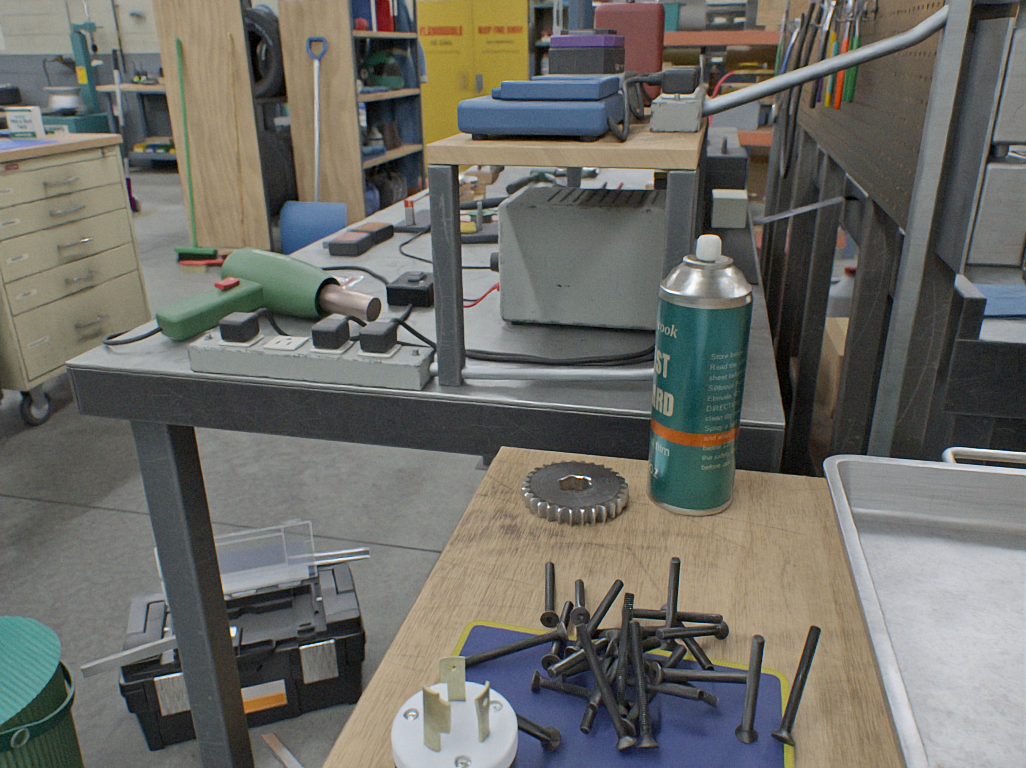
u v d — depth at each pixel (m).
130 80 8.784
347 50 4.861
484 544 0.565
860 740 0.402
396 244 1.417
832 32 1.576
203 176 4.952
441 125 7.946
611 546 0.561
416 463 2.577
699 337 0.544
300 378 0.830
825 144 1.699
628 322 0.950
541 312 0.971
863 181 1.238
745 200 1.481
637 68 1.121
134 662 1.444
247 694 1.528
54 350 2.846
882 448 0.940
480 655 0.447
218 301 0.965
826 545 0.560
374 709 0.424
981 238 0.798
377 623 1.858
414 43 5.938
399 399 0.811
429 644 0.470
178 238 5.746
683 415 0.569
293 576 1.664
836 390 2.345
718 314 0.537
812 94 1.555
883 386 0.914
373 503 2.351
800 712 0.420
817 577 0.526
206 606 1.031
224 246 5.100
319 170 5.002
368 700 0.430
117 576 2.035
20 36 9.150
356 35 4.919
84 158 2.911
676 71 0.813
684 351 0.552
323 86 4.976
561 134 0.726
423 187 6.330
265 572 1.645
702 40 4.742
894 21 1.105
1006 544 0.552
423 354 0.816
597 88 0.703
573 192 0.995
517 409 0.785
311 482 2.470
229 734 1.109
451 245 0.759
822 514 0.597
